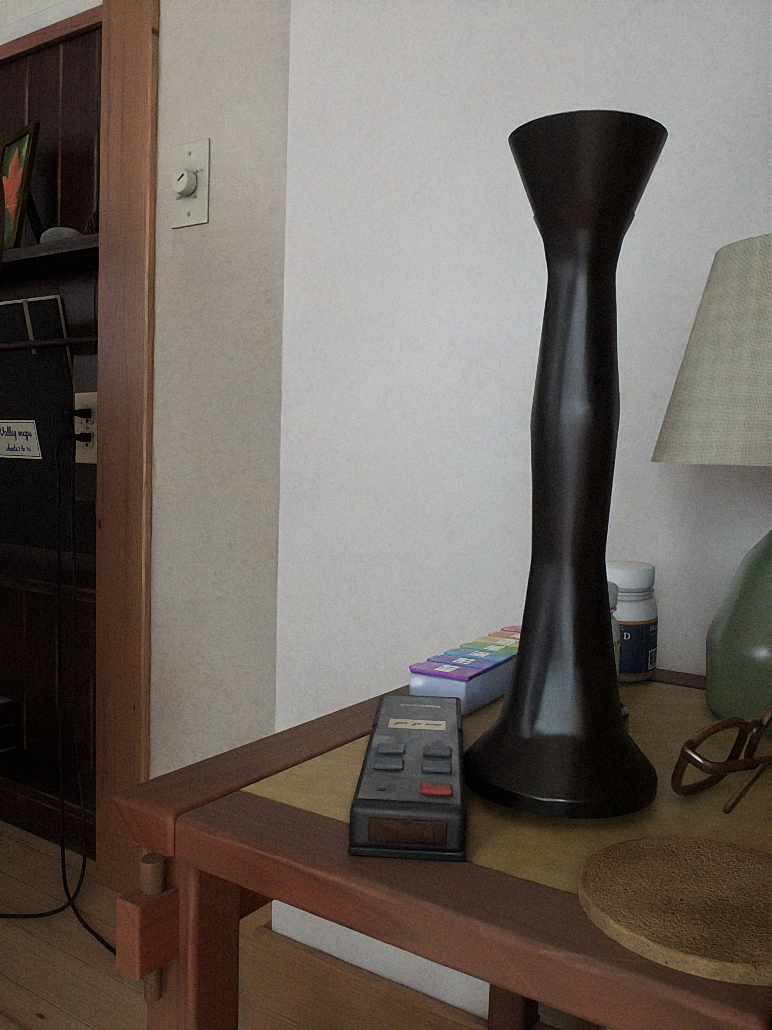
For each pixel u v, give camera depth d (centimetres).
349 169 93.0
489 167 84.0
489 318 84.8
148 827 41.1
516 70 82.1
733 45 71.5
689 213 74.0
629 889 33.2
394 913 33.6
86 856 135.7
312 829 39.2
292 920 101.9
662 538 76.5
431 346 88.4
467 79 84.9
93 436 145.0
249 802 41.9
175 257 127.6
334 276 94.6
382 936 33.9
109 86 131.4
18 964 118.5
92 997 112.0
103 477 135.7
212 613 126.5
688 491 75.1
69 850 152.9
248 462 121.4
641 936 29.9
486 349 85.1
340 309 94.4
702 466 74.4
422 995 91.6
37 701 173.6
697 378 54.5
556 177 40.3
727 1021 26.8
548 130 39.6
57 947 123.1
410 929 33.2
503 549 85.0
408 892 33.7
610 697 42.6
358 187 92.4
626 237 77.1
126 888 137.1
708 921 30.9
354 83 92.2
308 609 98.6
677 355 75.1
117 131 130.8
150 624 133.8
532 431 43.4
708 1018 27.1
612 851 36.4
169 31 126.4
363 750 50.1
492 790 41.6
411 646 91.2
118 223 131.5
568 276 41.5
